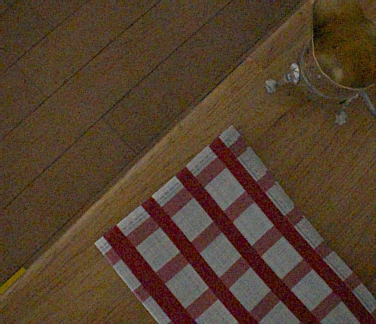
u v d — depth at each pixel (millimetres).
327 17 336
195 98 1261
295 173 395
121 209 373
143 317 360
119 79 1245
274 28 1325
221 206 379
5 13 1239
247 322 367
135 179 378
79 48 1247
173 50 1277
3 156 1175
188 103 1256
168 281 365
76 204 1176
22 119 1196
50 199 1171
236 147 389
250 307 369
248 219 380
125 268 363
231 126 394
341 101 366
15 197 1163
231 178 384
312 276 378
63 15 1257
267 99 403
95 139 1210
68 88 1225
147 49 1269
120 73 1248
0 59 1216
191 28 1295
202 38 1293
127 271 362
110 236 365
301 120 404
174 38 1283
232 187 383
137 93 1245
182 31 1290
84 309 356
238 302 368
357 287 381
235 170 385
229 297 368
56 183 1179
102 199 373
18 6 1247
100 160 1203
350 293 379
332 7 329
